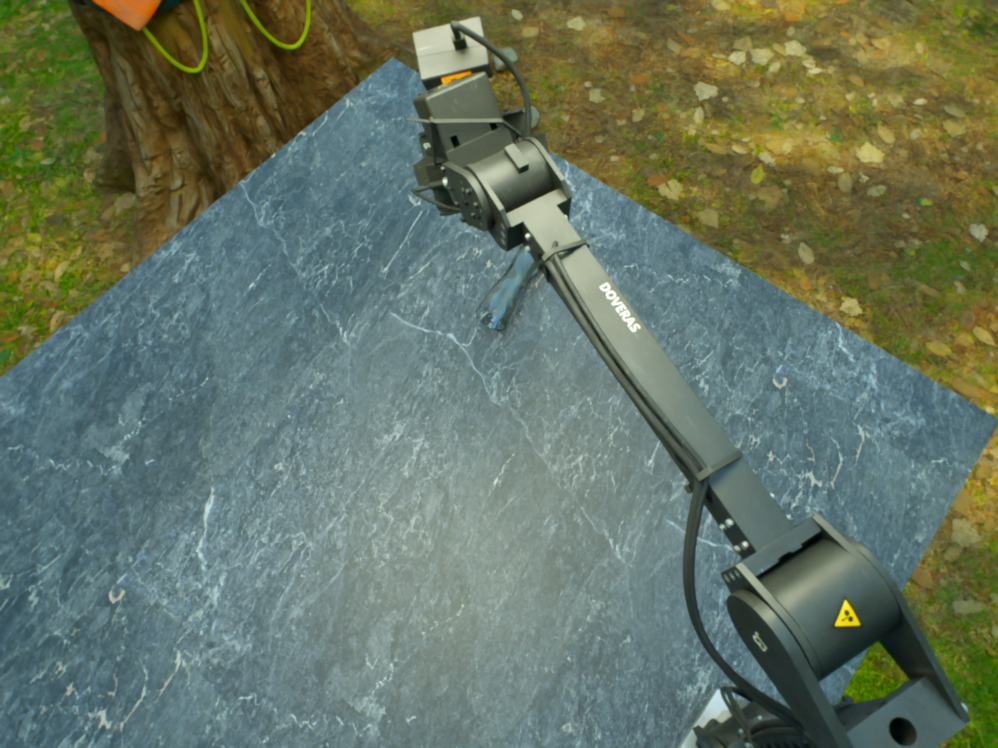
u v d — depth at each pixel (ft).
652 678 3.072
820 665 1.374
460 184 1.941
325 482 3.514
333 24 6.951
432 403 3.679
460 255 4.079
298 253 4.128
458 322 3.885
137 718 3.078
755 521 1.518
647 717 3.007
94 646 3.215
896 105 7.809
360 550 3.361
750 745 2.261
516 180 1.857
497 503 3.435
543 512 3.408
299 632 3.209
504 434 3.590
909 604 5.558
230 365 3.821
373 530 3.400
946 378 6.369
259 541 3.397
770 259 6.998
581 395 3.668
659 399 1.634
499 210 1.811
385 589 3.278
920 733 1.396
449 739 2.998
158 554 3.388
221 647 3.193
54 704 3.115
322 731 3.029
